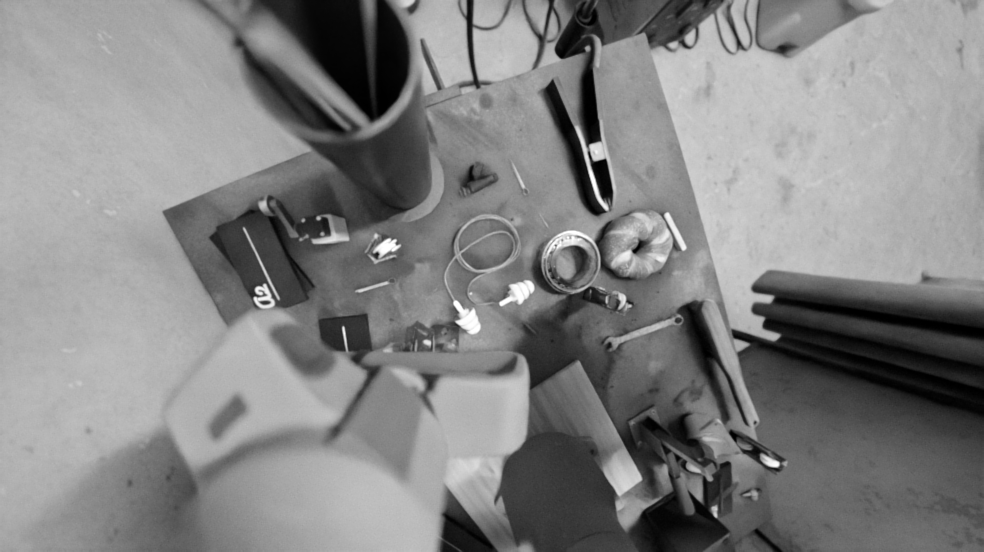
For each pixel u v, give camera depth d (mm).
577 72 372
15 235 188
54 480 159
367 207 343
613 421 439
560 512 302
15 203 195
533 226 383
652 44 1030
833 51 1481
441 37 1115
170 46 465
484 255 375
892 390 835
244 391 101
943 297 659
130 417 214
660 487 471
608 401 433
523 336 396
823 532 625
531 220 382
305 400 97
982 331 650
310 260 337
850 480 689
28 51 239
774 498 732
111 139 295
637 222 373
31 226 200
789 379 1041
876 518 600
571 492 320
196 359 291
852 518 621
